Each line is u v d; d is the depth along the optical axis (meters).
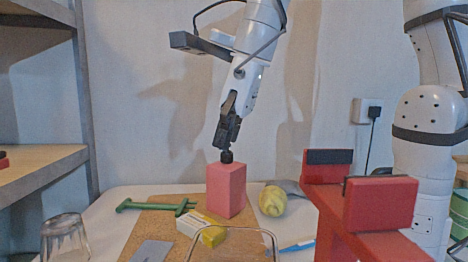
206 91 0.743
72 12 0.604
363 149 0.849
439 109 0.360
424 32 0.398
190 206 0.604
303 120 0.800
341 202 0.275
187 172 0.785
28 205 0.743
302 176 0.323
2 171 0.478
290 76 0.766
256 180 0.821
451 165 0.373
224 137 0.411
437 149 0.369
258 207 0.629
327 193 0.298
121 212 0.584
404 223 0.218
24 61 0.666
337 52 0.770
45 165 0.517
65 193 0.750
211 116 0.760
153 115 0.737
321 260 0.294
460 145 0.896
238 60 0.374
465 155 0.847
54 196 0.747
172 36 0.371
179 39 0.370
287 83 0.769
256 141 0.794
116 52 0.690
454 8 0.357
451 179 0.385
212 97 0.749
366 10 0.755
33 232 0.761
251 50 0.373
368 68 0.793
